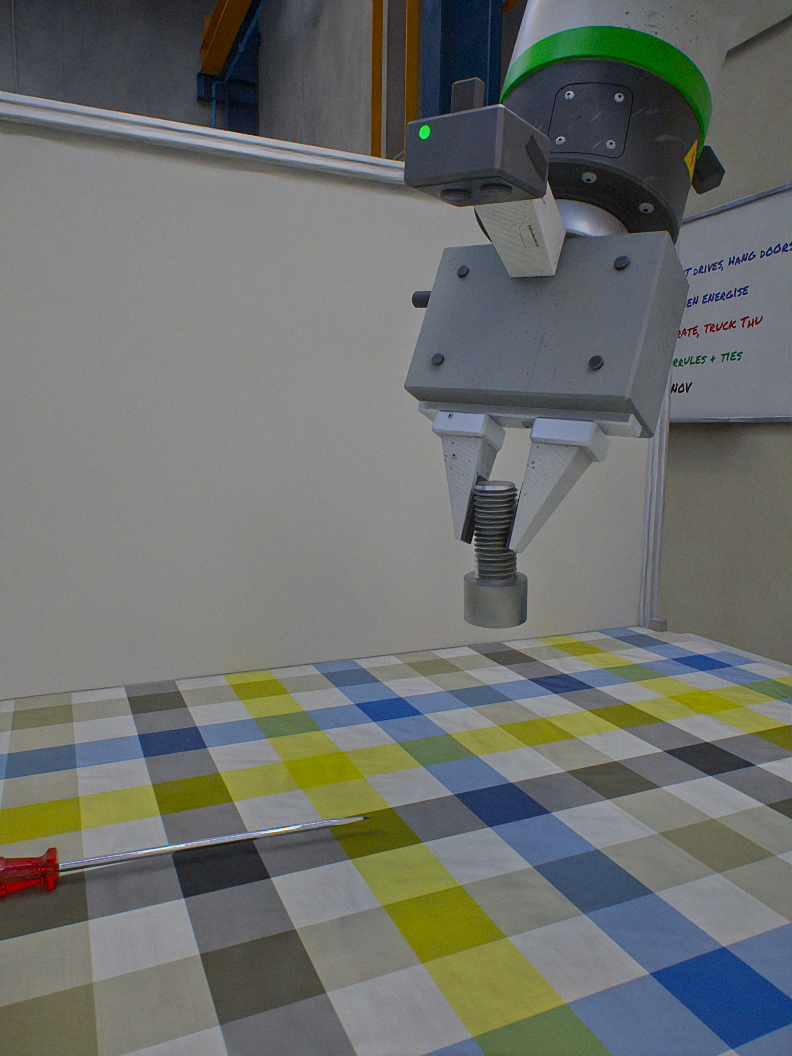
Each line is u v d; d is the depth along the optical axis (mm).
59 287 764
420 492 958
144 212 789
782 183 2048
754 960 412
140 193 785
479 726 735
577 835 538
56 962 402
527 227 322
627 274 325
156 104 6956
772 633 2126
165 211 797
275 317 857
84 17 6647
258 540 879
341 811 567
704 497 2335
